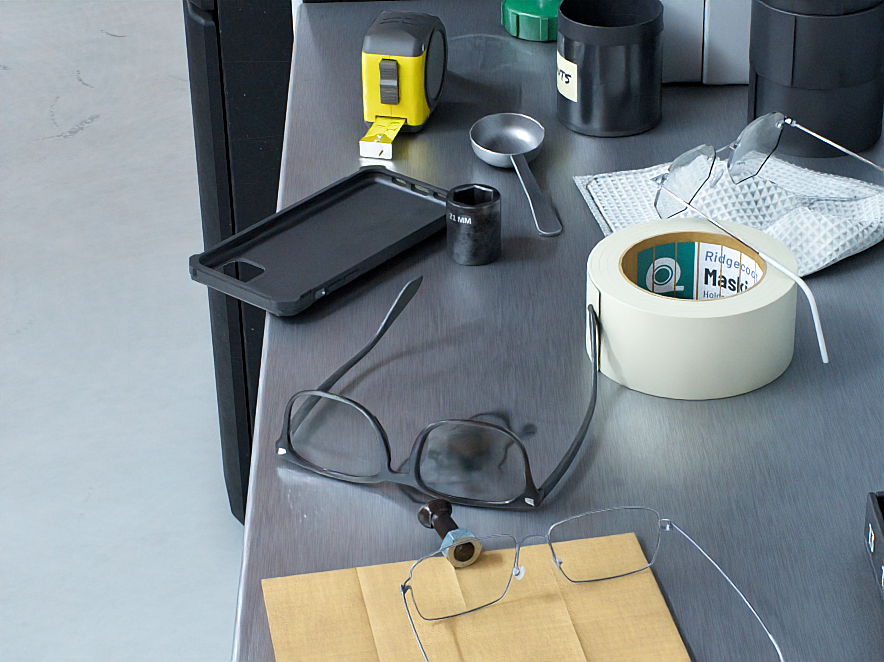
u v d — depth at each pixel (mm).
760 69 1438
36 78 3949
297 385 1223
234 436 2640
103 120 3792
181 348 3138
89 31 4125
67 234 3441
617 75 1457
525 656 1011
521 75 1568
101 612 2625
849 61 1412
